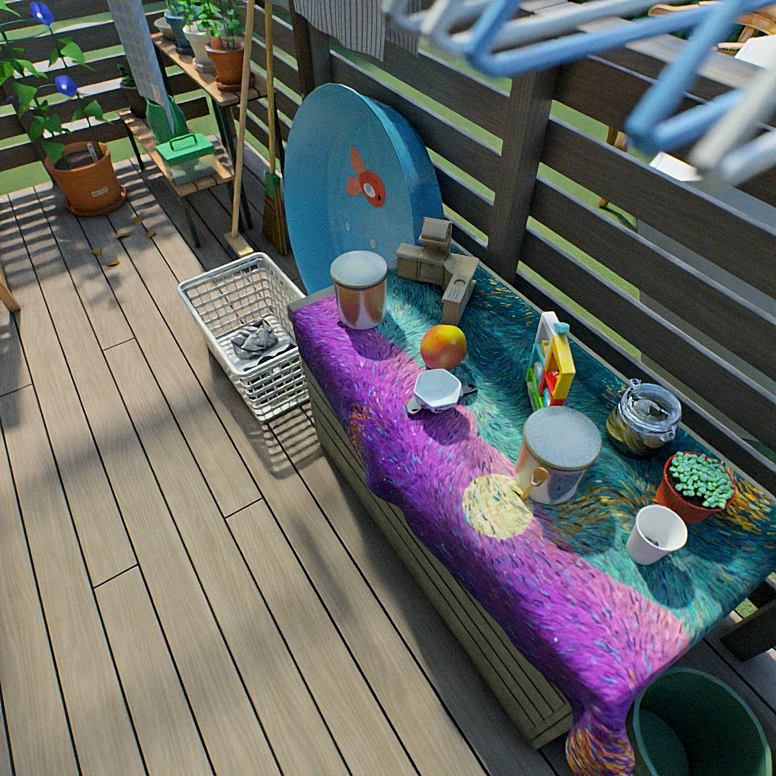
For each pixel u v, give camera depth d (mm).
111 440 1676
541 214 1258
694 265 1297
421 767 1125
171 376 1844
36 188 2664
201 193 2603
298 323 1203
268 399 1629
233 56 1914
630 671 732
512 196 1221
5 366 1888
